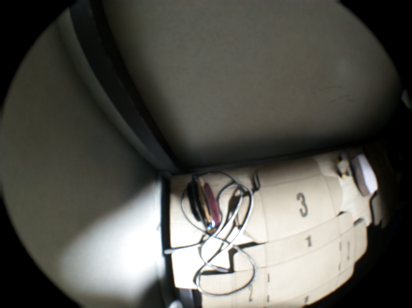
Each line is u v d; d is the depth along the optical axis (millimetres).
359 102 204
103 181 212
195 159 438
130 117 185
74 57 96
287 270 164
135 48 133
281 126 320
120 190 261
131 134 307
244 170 367
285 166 335
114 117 249
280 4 63
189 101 244
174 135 328
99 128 217
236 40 140
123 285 116
